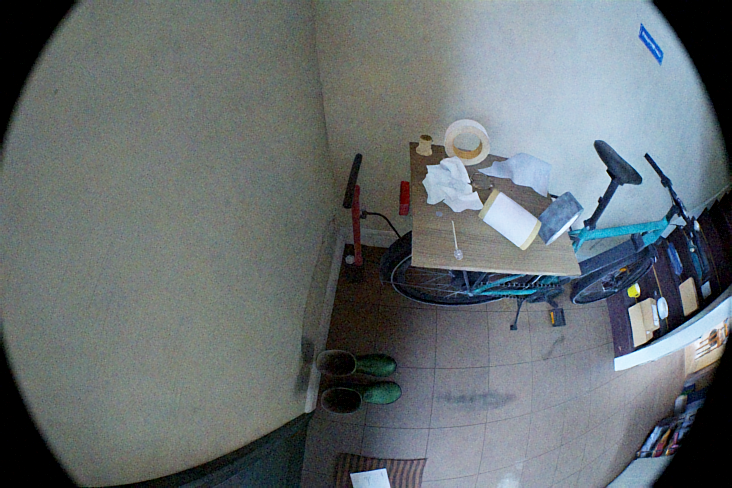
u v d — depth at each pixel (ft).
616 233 1.295
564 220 0.926
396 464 2.059
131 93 0.262
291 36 1.006
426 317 3.372
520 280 2.511
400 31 1.265
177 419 0.461
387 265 2.528
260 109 0.980
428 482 1.838
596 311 3.036
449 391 2.691
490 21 0.970
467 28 1.101
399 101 1.878
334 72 1.676
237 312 1.020
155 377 0.427
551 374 2.551
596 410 1.772
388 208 3.277
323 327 2.928
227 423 0.783
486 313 3.345
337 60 1.566
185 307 0.643
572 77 1.041
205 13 0.347
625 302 2.405
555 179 2.165
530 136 1.816
